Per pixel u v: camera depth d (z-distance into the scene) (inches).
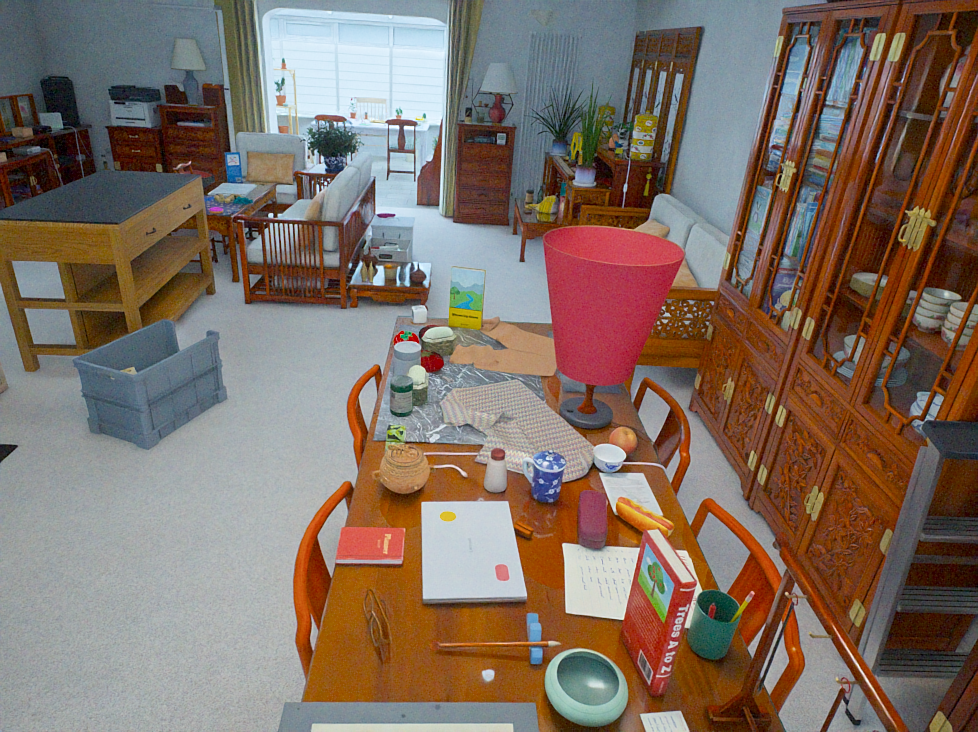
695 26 196.65
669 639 43.37
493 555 56.72
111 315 159.24
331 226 182.55
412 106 444.36
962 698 68.37
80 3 269.29
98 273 152.29
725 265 134.28
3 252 135.34
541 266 244.08
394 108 444.70
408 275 202.55
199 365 132.68
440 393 83.82
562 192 269.21
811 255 102.19
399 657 47.89
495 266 240.56
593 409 80.09
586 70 284.28
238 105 283.93
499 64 265.58
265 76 283.15
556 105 273.44
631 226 217.47
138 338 133.83
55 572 94.82
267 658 84.07
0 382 138.27
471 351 94.96
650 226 195.77
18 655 82.08
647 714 44.63
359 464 75.09
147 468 118.46
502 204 293.15
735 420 127.27
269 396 144.63
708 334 141.34
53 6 269.59
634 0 272.39
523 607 52.93
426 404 81.06
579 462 71.38
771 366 113.62
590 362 72.45
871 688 30.67
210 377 136.75
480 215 295.20
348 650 48.13
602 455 71.95
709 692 46.81
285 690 80.13
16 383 142.86
